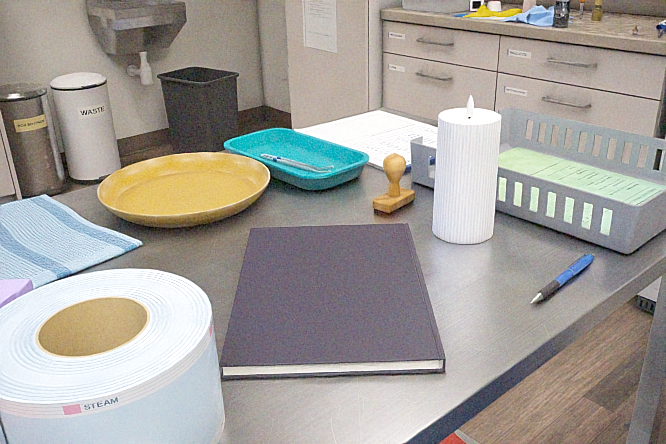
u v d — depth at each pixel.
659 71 1.967
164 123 4.033
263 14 4.190
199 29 3.997
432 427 0.524
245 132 4.281
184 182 0.989
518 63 2.326
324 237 0.788
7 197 3.046
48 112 3.261
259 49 4.326
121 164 3.776
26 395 0.408
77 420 0.407
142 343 0.455
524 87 2.337
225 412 0.535
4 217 0.895
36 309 0.499
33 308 0.500
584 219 0.839
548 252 0.772
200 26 3.995
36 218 0.890
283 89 4.267
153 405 0.428
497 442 1.721
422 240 0.809
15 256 0.789
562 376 1.958
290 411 0.534
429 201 0.918
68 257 0.783
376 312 0.636
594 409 1.825
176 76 3.709
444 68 2.586
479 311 0.661
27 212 0.908
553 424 1.776
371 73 2.819
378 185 0.977
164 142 4.068
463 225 0.786
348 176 0.982
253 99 4.416
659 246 0.778
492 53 2.396
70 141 3.408
